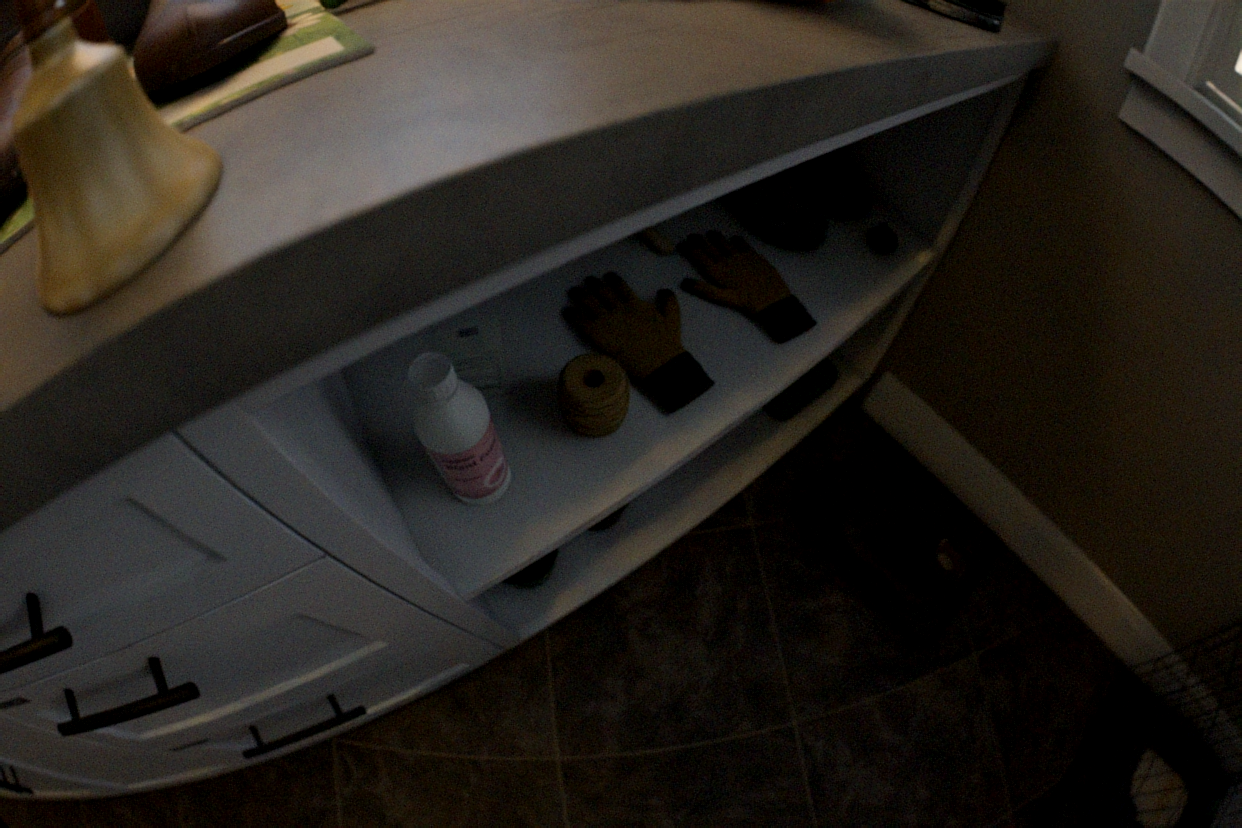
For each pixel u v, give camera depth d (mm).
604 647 752
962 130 674
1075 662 642
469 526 436
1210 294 422
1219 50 329
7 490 55
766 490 990
